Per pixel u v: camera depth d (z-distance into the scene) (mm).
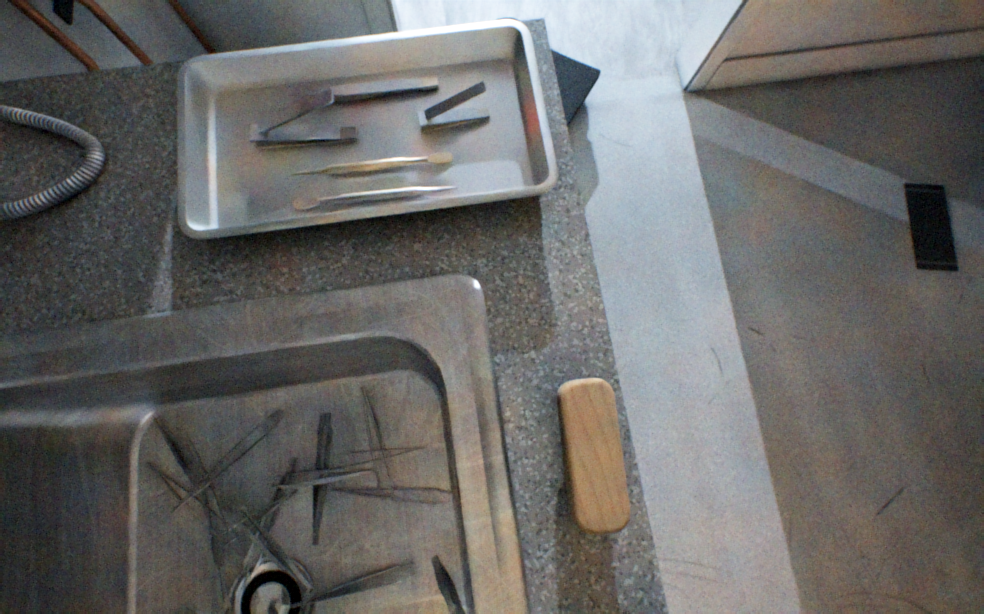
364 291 310
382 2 935
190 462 441
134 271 315
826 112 1384
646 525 283
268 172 330
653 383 1204
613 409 265
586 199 1315
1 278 313
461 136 338
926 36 1304
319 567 431
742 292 1260
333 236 322
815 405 1195
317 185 328
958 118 1384
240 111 341
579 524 252
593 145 1353
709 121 1374
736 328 1238
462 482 285
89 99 344
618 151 1350
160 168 332
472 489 284
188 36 905
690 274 1270
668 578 1103
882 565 1114
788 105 1388
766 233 1298
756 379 1209
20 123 333
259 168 331
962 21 1276
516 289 315
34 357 300
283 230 323
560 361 305
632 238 1291
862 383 1209
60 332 302
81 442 398
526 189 304
